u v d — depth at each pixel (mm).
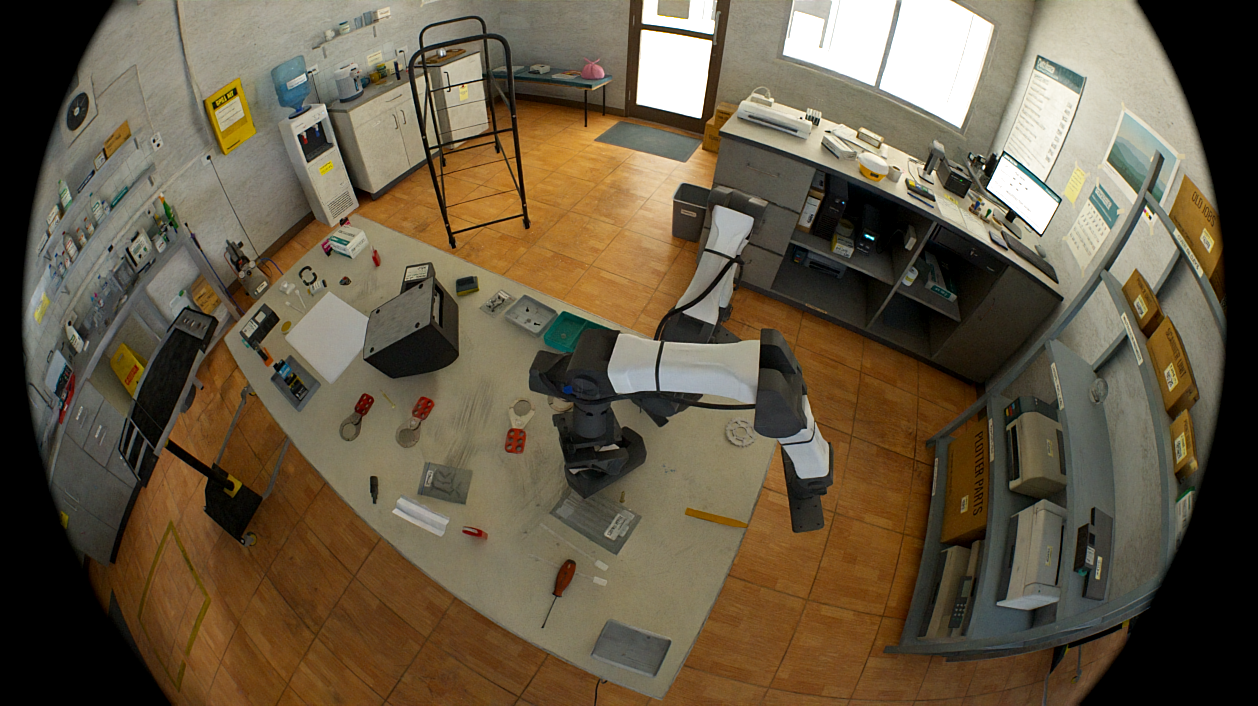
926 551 1123
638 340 507
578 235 2452
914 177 1526
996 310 1381
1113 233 705
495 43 3527
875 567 1208
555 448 772
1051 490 759
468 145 3294
